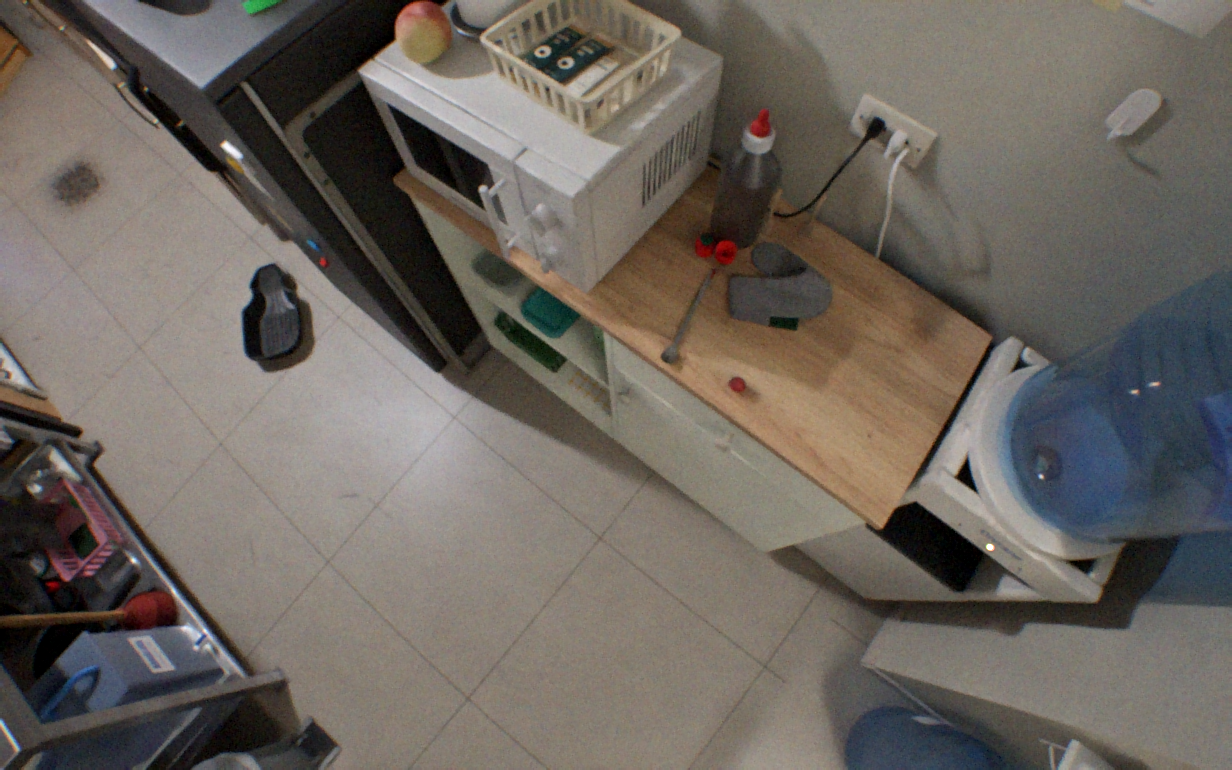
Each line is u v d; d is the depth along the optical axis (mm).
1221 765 524
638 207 862
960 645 1120
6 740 768
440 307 1523
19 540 1399
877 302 915
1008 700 871
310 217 981
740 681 1501
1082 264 709
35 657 1354
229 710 1348
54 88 2393
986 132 666
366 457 1738
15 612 1389
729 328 905
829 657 1513
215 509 1690
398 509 1682
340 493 1701
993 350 892
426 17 711
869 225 941
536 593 1595
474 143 732
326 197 997
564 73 737
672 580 1598
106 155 2226
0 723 776
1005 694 888
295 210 988
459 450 1739
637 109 728
